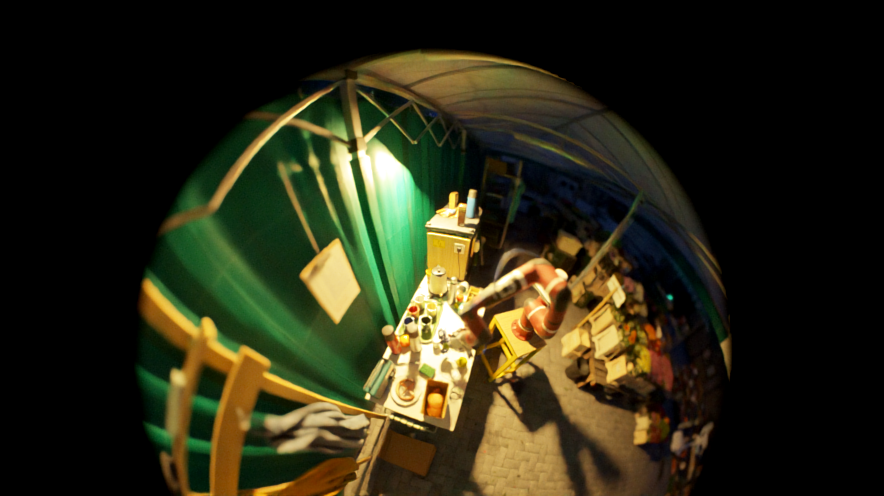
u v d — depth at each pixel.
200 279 0.115
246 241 0.229
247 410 0.255
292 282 0.484
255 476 0.322
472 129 1.162
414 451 1.482
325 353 0.794
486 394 1.764
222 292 0.204
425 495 1.297
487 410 1.686
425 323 1.249
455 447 1.527
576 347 1.691
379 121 0.283
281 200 0.247
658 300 2.087
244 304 0.296
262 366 0.306
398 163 0.639
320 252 0.517
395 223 0.953
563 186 6.980
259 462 0.361
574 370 1.611
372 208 0.598
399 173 0.710
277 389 0.384
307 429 0.417
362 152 0.340
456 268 1.345
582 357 1.611
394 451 1.479
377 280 1.071
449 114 0.522
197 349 0.092
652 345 1.049
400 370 1.103
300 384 0.638
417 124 0.481
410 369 1.106
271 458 0.430
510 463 1.412
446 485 1.346
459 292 1.403
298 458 0.619
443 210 1.134
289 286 0.479
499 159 1.645
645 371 0.853
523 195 6.477
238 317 0.284
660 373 0.767
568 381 1.780
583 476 1.181
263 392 0.412
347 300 0.741
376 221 0.673
